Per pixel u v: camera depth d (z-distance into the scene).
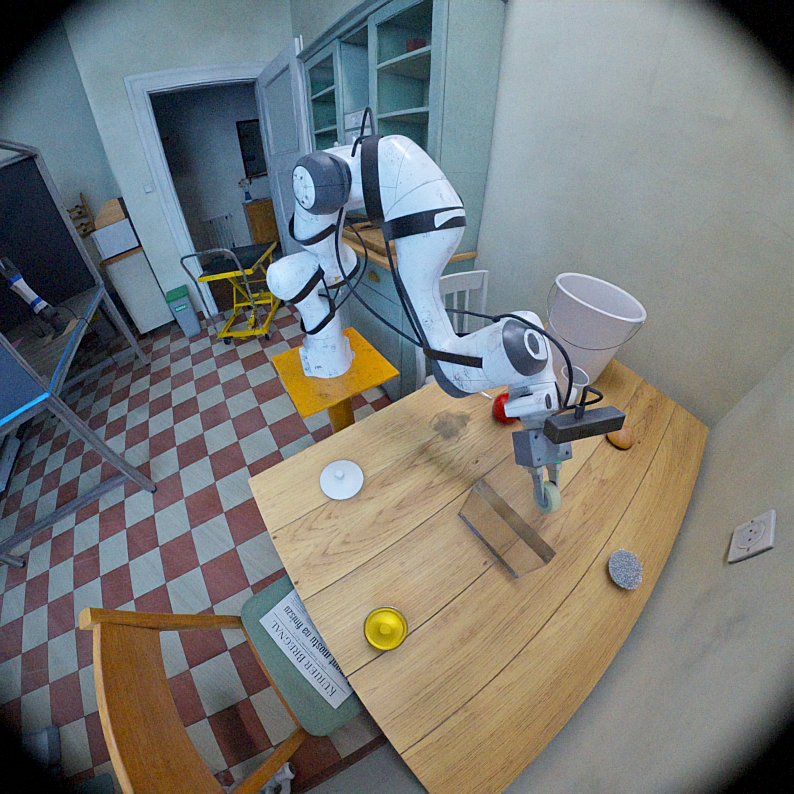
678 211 0.522
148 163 1.409
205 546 1.088
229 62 1.242
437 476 0.576
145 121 1.208
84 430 0.834
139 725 0.191
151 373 1.949
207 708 0.632
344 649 0.353
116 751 0.140
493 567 0.444
